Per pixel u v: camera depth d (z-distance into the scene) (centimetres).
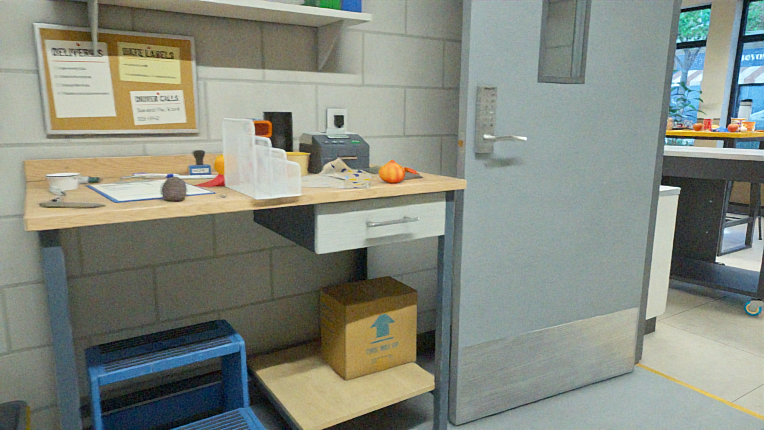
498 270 183.6
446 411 176.7
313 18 172.5
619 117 197.5
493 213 178.2
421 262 235.0
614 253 209.6
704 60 603.7
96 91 154.5
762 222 540.4
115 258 166.3
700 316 291.6
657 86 203.8
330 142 167.3
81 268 161.7
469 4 161.0
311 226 142.6
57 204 111.1
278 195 126.3
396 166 149.6
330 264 209.4
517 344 193.9
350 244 144.9
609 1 185.0
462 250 174.9
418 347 241.9
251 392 199.4
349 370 177.4
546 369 203.2
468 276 178.0
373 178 162.4
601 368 218.1
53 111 149.7
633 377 224.1
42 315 158.2
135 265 169.9
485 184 174.5
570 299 202.8
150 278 173.0
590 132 192.1
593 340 212.8
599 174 198.0
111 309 168.2
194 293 181.7
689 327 276.6
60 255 107.7
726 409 201.4
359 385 174.8
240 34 175.8
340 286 190.6
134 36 157.5
